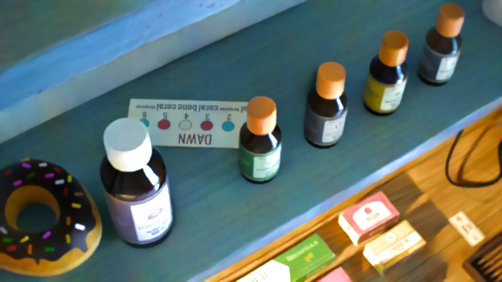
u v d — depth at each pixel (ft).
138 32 0.885
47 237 1.723
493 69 2.226
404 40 1.917
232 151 2.028
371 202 3.785
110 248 1.846
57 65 0.844
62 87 2.032
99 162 2.000
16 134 2.056
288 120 2.094
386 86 1.991
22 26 0.841
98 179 1.967
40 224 1.882
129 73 2.156
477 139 4.157
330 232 3.790
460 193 3.939
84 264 1.817
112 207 1.712
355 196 3.876
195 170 1.989
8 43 0.824
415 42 2.285
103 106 2.115
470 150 4.110
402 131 2.078
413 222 3.830
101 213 1.905
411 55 2.252
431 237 3.778
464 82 2.191
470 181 3.986
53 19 0.847
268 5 2.303
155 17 0.883
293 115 2.105
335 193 1.954
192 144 2.033
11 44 0.823
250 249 1.883
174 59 2.230
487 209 3.880
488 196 3.929
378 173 2.015
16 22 0.844
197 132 2.058
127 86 2.160
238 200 1.936
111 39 0.866
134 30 0.878
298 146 2.041
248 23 2.311
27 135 2.050
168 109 2.104
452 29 1.998
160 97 2.137
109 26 0.849
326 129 1.955
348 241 3.760
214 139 2.044
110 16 0.850
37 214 1.899
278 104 2.128
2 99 0.830
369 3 2.385
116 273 1.805
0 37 0.830
